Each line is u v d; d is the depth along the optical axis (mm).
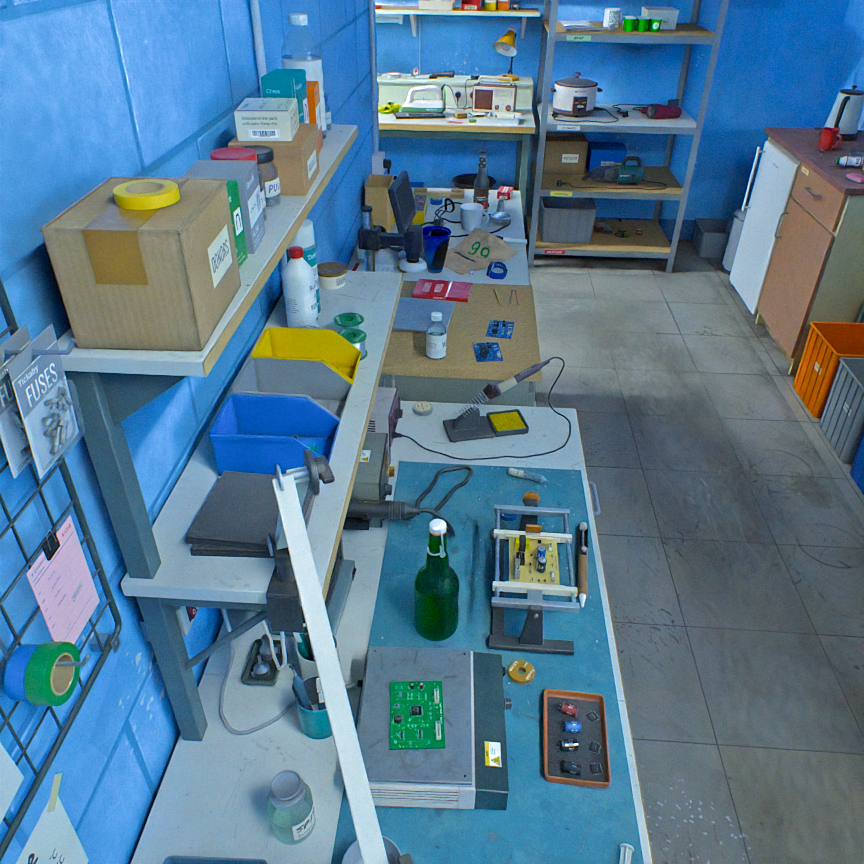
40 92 708
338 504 1017
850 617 2322
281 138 1087
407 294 2230
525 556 1298
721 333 3916
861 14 4057
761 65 4416
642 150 4742
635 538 2609
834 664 2175
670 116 4237
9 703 706
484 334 2021
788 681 2123
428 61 4526
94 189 739
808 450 3055
